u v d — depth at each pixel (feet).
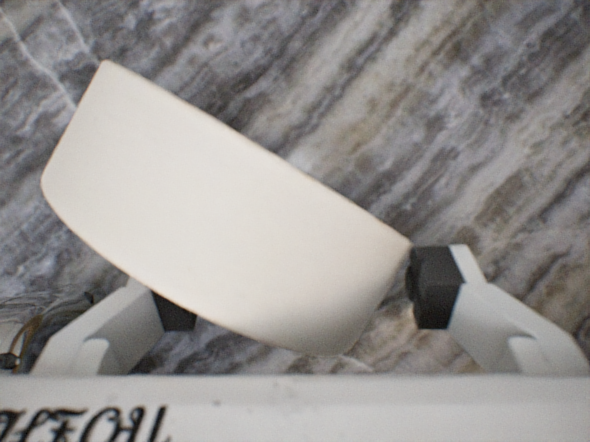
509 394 0.220
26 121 0.661
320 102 0.635
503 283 0.640
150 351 0.677
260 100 0.640
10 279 0.680
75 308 0.570
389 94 0.629
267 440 0.205
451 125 0.628
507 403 0.215
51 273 0.676
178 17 0.637
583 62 0.612
